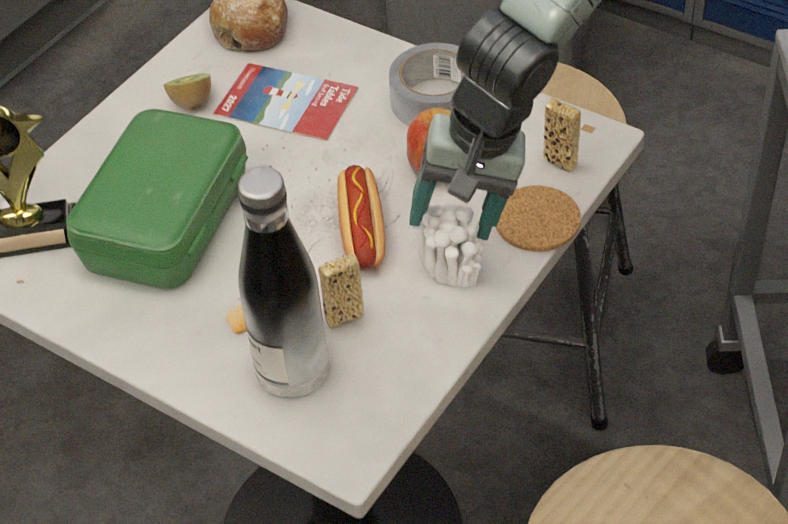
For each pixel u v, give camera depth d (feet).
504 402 7.556
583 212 5.125
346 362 4.713
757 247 6.841
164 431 7.545
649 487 5.354
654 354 7.721
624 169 5.335
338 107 5.566
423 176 4.593
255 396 4.637
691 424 7.396
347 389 4.637
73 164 5.439
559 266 8.192
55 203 5.169
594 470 5.418
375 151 5.399
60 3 9.751
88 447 7.501
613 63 9.384
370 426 4.531
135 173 5.032
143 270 4.897
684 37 9.511
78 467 7.417
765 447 6.481
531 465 7.276
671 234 8.315
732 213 8.404
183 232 4.848
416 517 7.046
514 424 7.456
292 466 4.443
